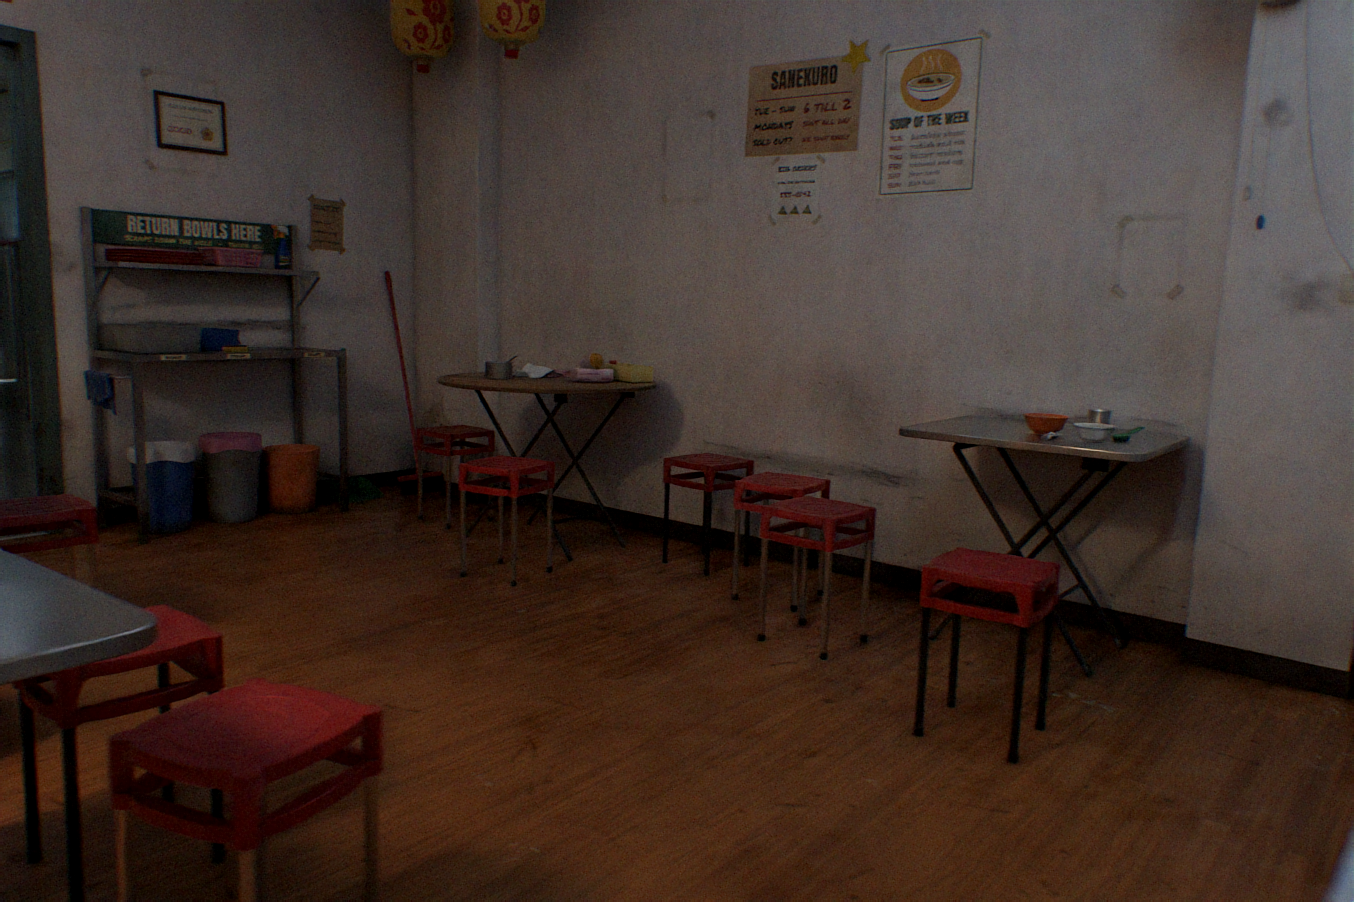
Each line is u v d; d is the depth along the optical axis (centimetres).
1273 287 311.6
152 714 271.4
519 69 529.3
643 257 488.2
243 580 397.9
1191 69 333.5
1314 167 298.4
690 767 249.2
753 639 345.7
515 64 530.8
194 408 507.4
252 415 531.6
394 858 205.5
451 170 548.2
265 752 147.8
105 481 474.6
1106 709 294.5
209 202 501.7
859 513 331.3
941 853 213.7
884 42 399.9
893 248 405.5
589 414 520.9
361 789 233.5
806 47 421.8
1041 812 232.6
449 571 419.4
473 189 538.5
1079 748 267.5
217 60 497.1
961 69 381.3
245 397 527.5
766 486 376.9
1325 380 305.5
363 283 574.2
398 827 217.4
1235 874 209.8
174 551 438.6
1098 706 296.5
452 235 552.8
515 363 552.7
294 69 528.2
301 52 530.2
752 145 442.7
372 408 588.3
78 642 112.3
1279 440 314.4
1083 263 360.2
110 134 463.6
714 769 248.5
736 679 308.4
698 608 378.8
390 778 239.1
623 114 487.6
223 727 155.8
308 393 555.3
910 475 410.1
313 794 152.0
